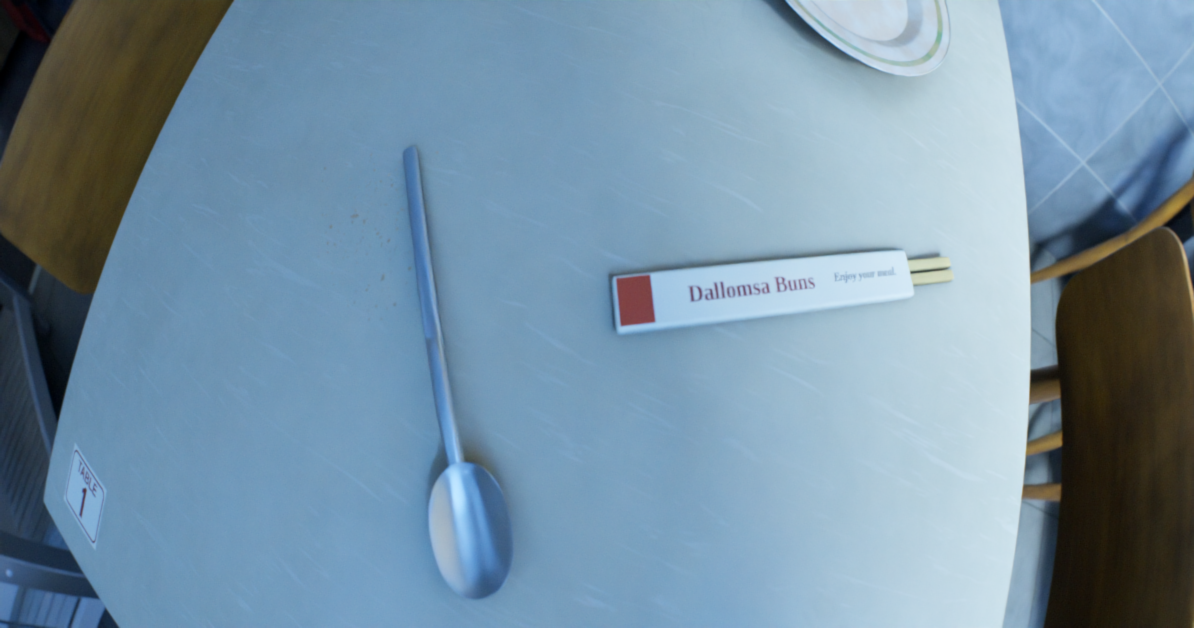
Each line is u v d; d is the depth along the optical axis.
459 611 0.225
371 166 0.286
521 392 0.254
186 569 0.218
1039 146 0.916
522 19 0.317
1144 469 0.256
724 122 0.299
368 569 0.228
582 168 0.288
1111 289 0.328
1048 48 0.725
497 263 0.272
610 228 0.278
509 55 0.309
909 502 0.242
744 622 0.227
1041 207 1.042
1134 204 0.795
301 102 0.299
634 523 0.239
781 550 0.236
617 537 0.237
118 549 0.215
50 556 0.525
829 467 0.248
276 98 0.301
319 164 0.286
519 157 0.289
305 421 0.246
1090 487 0.323
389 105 0.298
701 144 0.294
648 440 0.250
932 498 0.243
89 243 0.361
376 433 0.246
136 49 0.374
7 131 1.223
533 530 0.237
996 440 0.251
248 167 0.286
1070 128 0.815
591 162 0.289
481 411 0.251
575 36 0.314
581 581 0.232
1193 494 0.188
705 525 0.240
